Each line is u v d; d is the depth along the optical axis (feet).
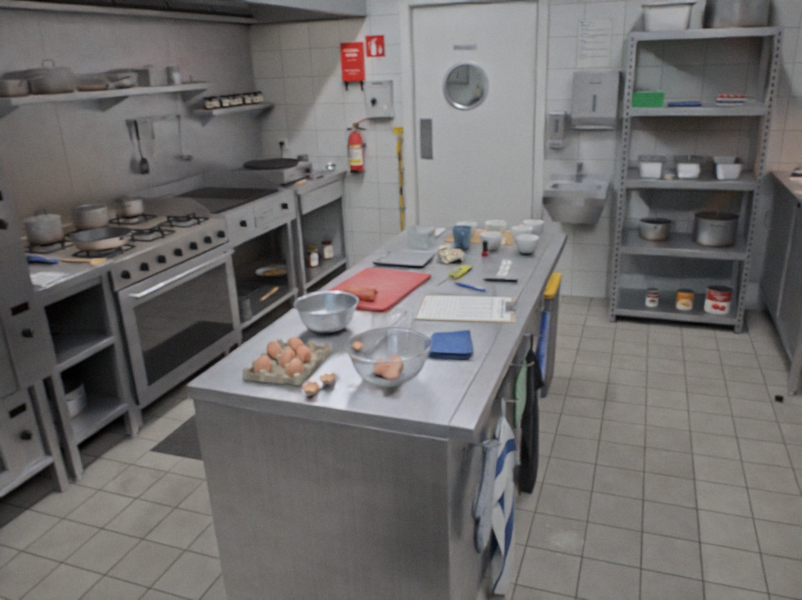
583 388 11.586
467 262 8.843
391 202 16.859
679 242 13.893
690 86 13.703
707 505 8.473
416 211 16.789
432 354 6.071
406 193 16.586
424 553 5.441
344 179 17.088
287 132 17.190
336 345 6.403
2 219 7.729
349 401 5.334
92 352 9.512
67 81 10.624
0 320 7.950
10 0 10.027
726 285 14.777
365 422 5.195
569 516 8.382
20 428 8.598
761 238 14.210
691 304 13.991
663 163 13.217
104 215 11.388
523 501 8.702
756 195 12.569
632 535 8.002
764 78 13.159
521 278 8.124
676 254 13.439
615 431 10.228
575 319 14.615
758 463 9.291
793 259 11.869
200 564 7.805
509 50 14.798
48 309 10.447
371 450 5.268
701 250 13.282
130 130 13.075
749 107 12.205
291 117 17.009
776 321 12.414
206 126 15.326
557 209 14.456
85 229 11.251
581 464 9.439
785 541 7.788
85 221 11.185
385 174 16.659
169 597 7.327
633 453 9.646
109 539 8.276
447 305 7.279
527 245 8.999
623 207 14.921
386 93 15.709
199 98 15.000
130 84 12.085
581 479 9.105
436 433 5.003
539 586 7.288
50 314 10.470
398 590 5.681
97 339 9.787
